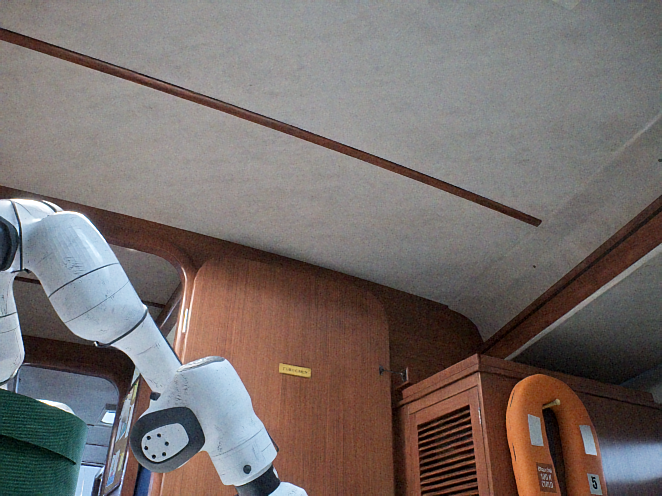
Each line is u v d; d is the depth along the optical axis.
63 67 1.443
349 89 1.489
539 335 2.136
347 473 1.890
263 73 1.451
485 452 1.684
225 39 1.361
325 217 2.017
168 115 1.593
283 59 1.409
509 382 1.833
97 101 1.549
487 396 1.766
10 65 1.437
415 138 1.640
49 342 3.140
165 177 1.846
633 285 1.834
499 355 2.361
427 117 1.564
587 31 1.299
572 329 2.114
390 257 2.230
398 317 2.389
